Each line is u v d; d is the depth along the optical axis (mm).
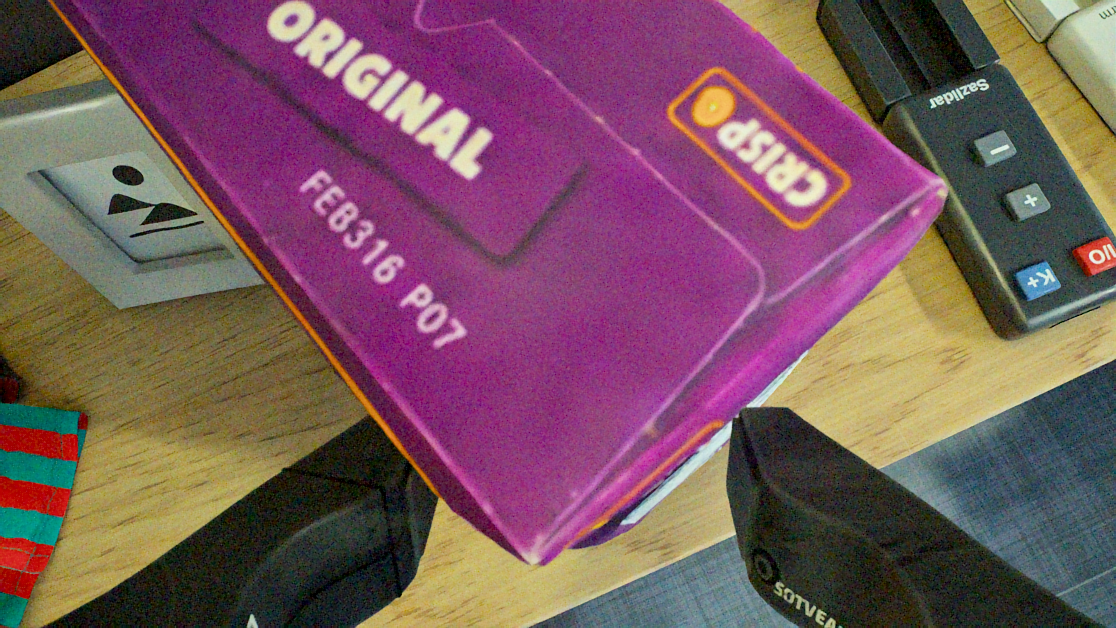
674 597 1109
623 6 89
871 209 80
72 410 321
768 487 105
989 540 1072
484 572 281
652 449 77
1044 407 1108
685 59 87
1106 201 286
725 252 80
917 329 283
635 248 81
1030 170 273
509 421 79
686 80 86
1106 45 281
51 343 331
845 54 306
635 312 80
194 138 93
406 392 82
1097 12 285
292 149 91
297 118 92
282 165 90
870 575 94
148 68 97
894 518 98
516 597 277
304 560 100
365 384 85
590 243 82
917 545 93
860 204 80
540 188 85
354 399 305
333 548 103
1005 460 1097
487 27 91
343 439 118
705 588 1106
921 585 86
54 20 360
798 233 80
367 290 85
